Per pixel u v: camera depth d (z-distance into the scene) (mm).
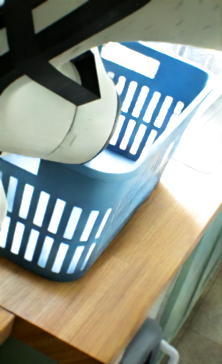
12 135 576
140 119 1268
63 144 608
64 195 873
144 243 1096
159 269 1051
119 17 467
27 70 510
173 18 463
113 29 477
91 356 868
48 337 887
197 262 1711
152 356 1470
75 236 908
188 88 1218
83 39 485
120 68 1252
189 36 477
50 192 880
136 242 1093
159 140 933
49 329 887
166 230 1142
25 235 938
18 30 500
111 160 1277
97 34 482
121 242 1082
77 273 968
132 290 993
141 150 1286
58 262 996
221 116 1593
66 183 861
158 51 1218
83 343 882
